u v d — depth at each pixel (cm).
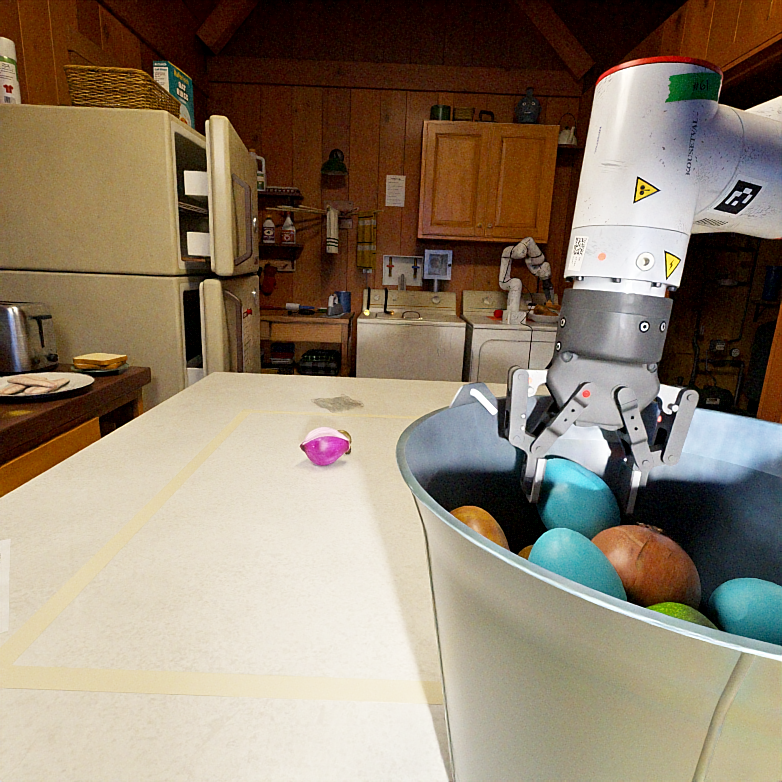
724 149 33.9
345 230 389.9
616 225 34.3
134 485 78.5
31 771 34.8
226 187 154.4
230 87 367.5
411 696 42.1
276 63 361.0
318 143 375.8
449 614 26.6
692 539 42.0
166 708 40.1
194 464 87.3
